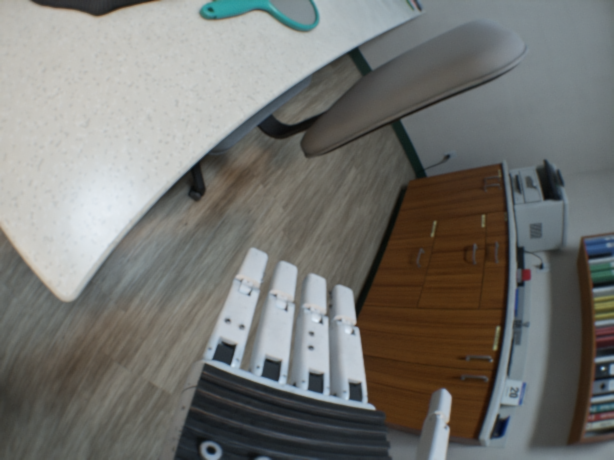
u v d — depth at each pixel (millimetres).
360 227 1664
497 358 784
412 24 1447
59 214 126
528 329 1088
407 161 2326
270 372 100
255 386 79
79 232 137
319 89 1534
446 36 383
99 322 647
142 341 742
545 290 1166
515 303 931
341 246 1515
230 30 235
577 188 1362
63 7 98
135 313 743
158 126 183
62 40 110
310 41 331
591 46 700
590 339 652
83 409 519
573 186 1403
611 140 1015
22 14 67
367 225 1723
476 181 1563
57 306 548
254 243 1118
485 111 1650
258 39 263
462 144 1966
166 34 183
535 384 855
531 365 947
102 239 149
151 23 170
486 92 1537
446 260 1307
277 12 274
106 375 621
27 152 105
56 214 124
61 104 122
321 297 156
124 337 699
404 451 1040
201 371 80
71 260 131
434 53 312
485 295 1019
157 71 180
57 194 125
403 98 303
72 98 129
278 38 286
